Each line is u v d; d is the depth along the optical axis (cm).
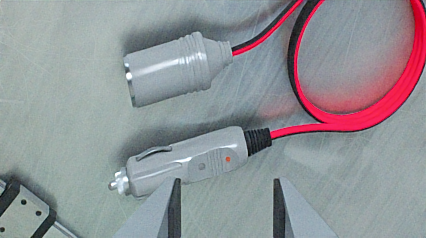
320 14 38.7
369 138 42.7
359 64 40.5
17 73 36.8
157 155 39.0
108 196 40.9
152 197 23.4
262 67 39.4
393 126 42.7
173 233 23.1
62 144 39.0
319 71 40.2
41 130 38.4
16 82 37.0
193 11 37.3
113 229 41.9
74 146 39.2
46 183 39.8
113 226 41.8
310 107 39.7
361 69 40.6
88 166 39.8
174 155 38.7
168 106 39.3
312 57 39.7
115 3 36.3
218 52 36.5
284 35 38.8
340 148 42.6
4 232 39.4
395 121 42.5
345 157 42.9
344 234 45.3
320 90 40.7
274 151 41.8
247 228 43.7
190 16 37.3
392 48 40.5
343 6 38.8
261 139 39.6
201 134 40.4
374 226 45.5
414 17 39.7
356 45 39.9
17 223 39.4
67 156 39.3
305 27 37.4
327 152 42.5
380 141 42.9
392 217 45.5
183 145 39.1
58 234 40.6
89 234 41.7
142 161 38.7
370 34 39.8
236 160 39.2
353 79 40.8
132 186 38.5
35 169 39.3
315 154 42.4
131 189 38.7
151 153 39.2
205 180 41.7
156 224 20.7
